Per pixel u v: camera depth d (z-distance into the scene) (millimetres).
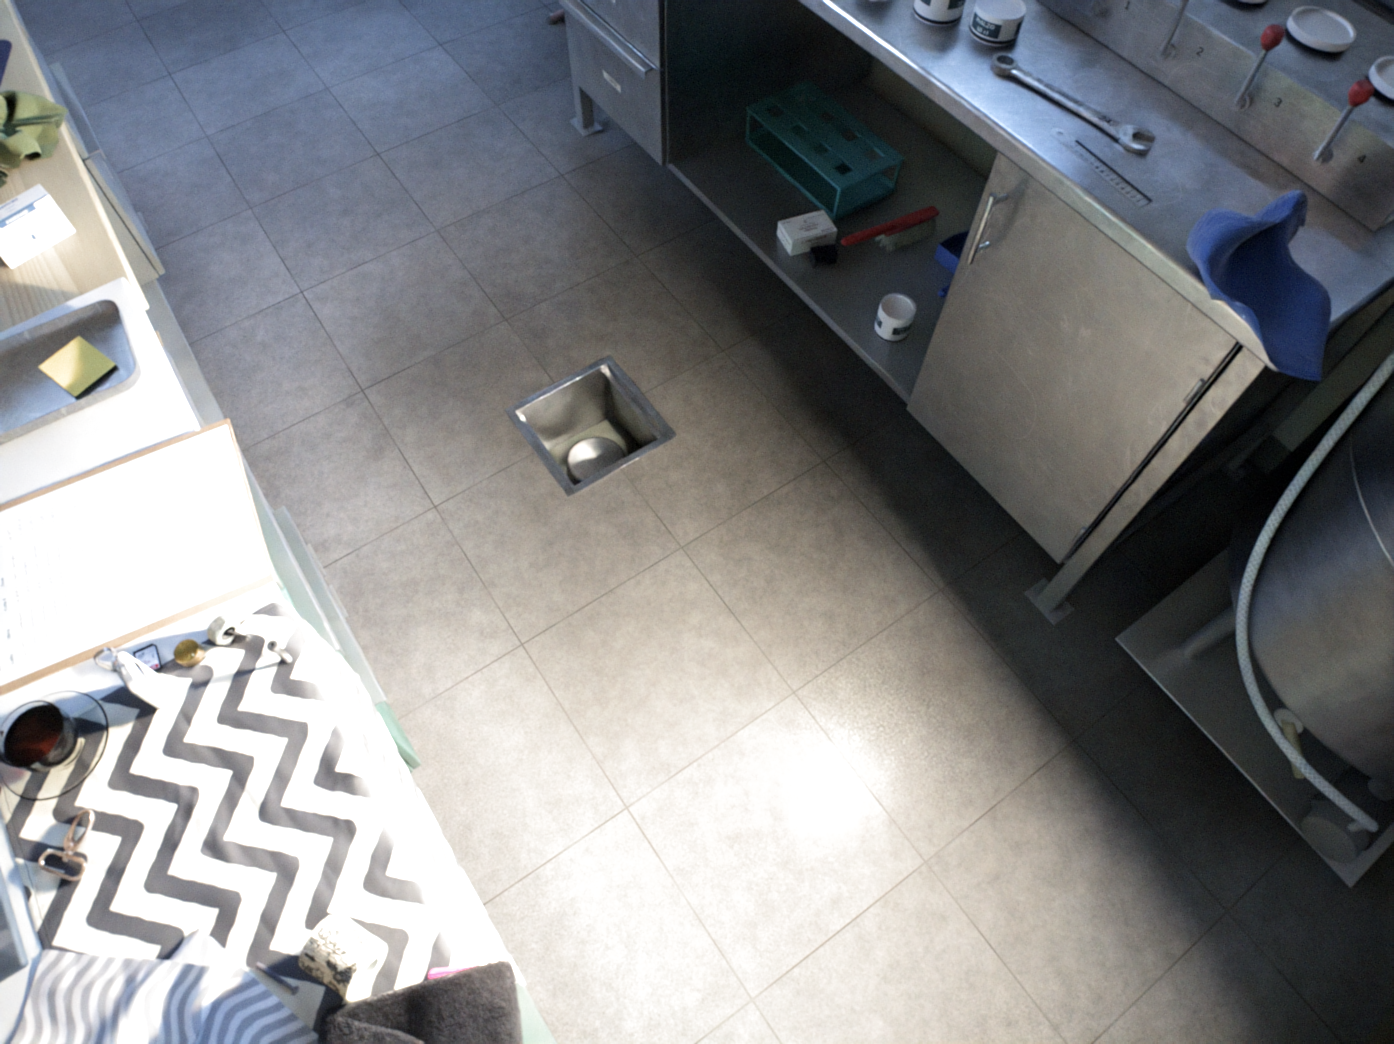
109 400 1009
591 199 2480
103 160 2058
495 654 1810
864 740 1728
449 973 708
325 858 763
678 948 1541
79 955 718
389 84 2744
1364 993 1497
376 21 2920
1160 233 1160
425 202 2472
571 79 2757
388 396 2133
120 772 797
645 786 1681
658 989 1508
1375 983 1505
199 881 751
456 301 2286
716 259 2366
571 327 2244
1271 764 1638
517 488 2006
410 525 1957
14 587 885
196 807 783
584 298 2293
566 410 2234
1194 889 1589
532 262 2356
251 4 2981
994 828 1645
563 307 2277
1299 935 1547
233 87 2742
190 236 2406
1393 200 1129
